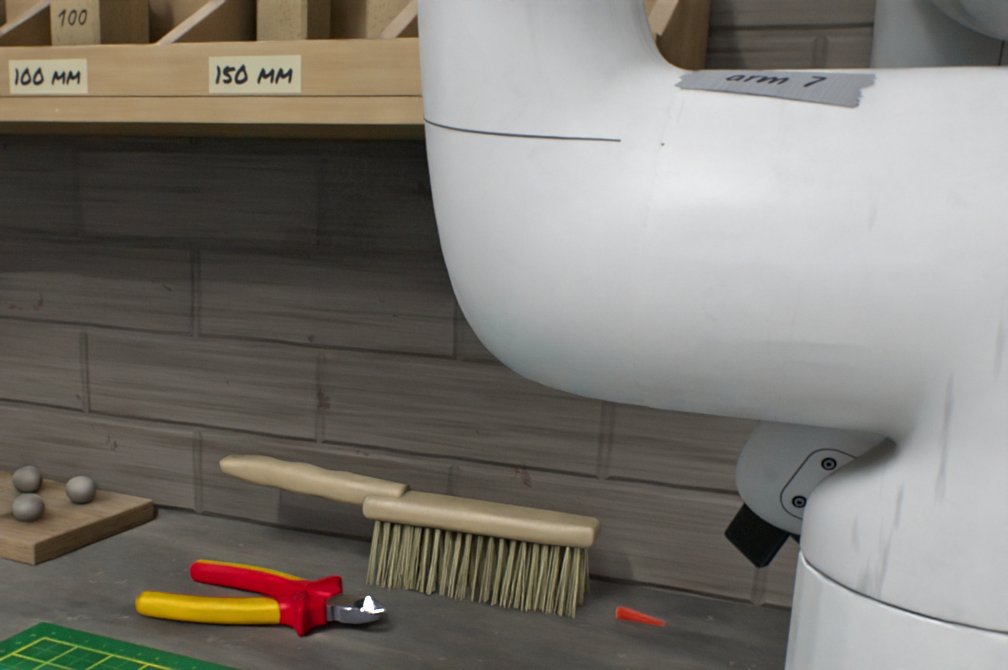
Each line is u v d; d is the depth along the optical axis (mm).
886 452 252
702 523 739
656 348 232
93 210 879
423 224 773
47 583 731
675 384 239
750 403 237
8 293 929
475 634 670
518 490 785
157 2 803
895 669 222
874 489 229
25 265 916
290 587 696
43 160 888
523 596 713
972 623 211
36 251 909
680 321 226
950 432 212
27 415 948
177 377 880
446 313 779
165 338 877
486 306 250
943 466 213
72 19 678
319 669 614
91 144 867
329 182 794
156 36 809
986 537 208
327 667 617
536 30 222
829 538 237
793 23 656
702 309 223
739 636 680
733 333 223
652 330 230
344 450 834
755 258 215
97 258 887
